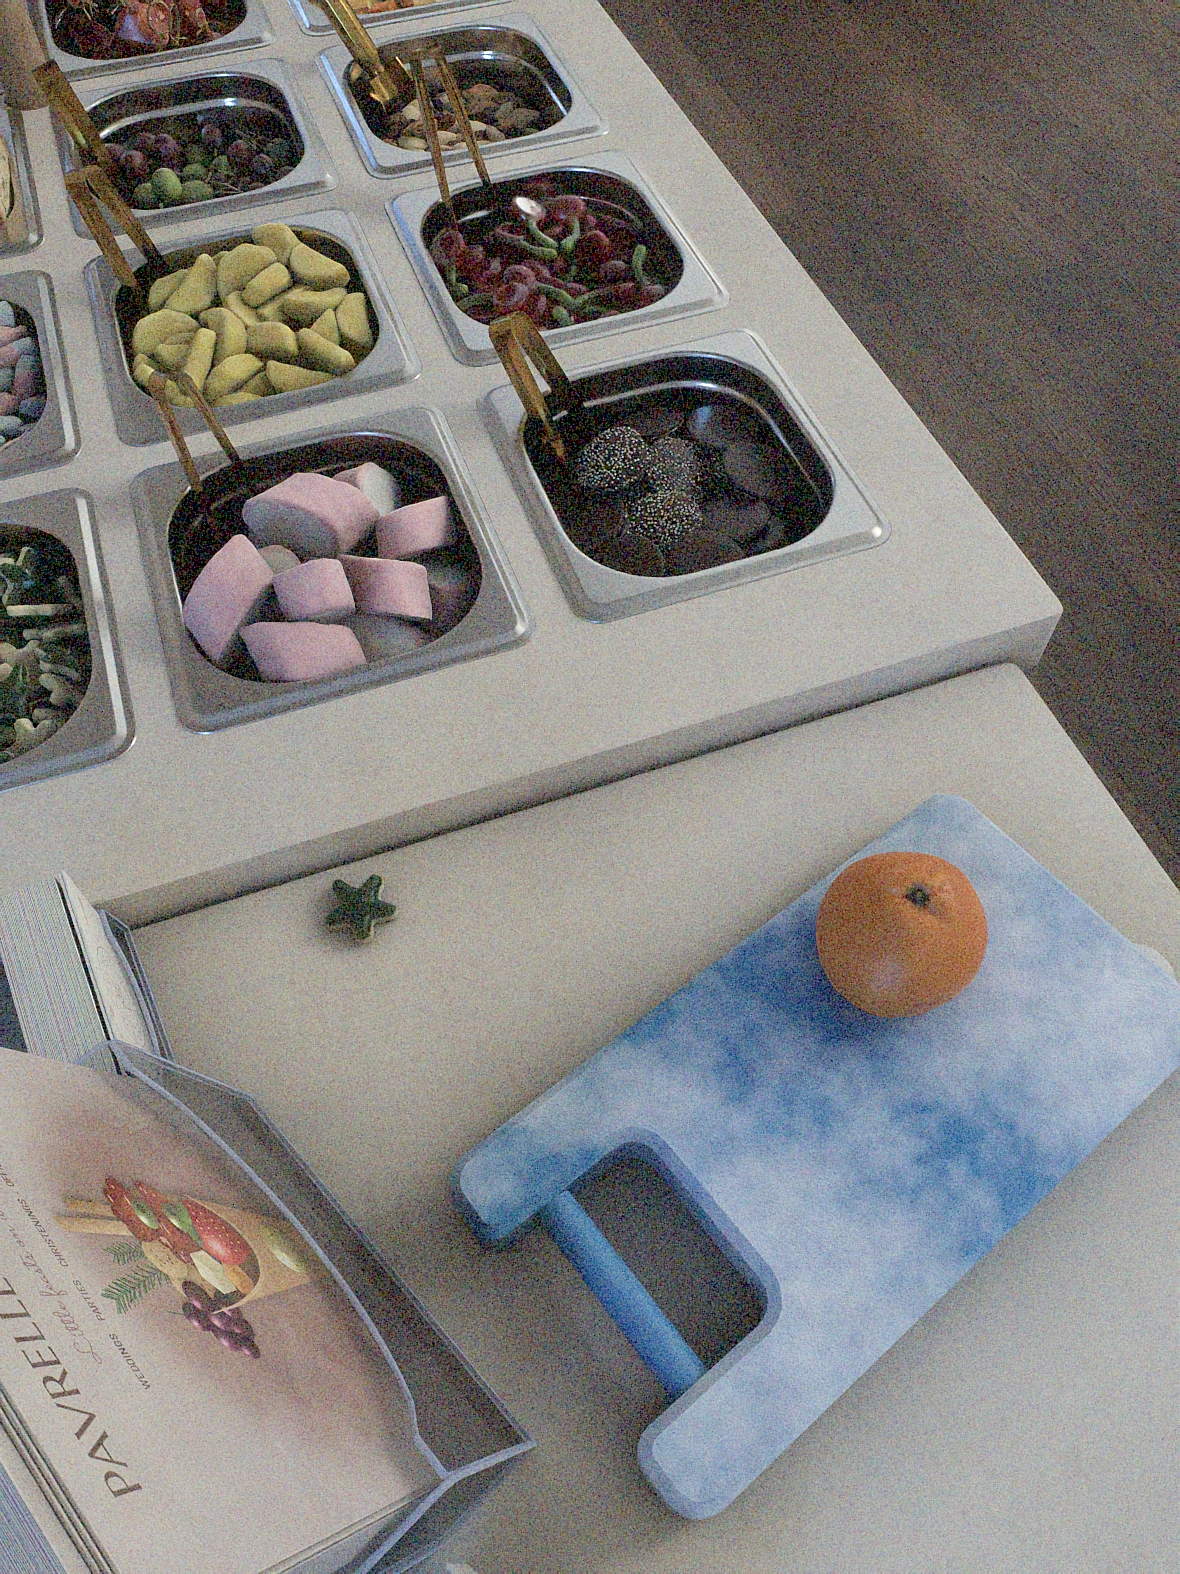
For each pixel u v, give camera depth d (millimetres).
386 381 630
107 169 759
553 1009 457
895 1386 385
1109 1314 396
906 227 2076
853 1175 392
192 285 670
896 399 620
